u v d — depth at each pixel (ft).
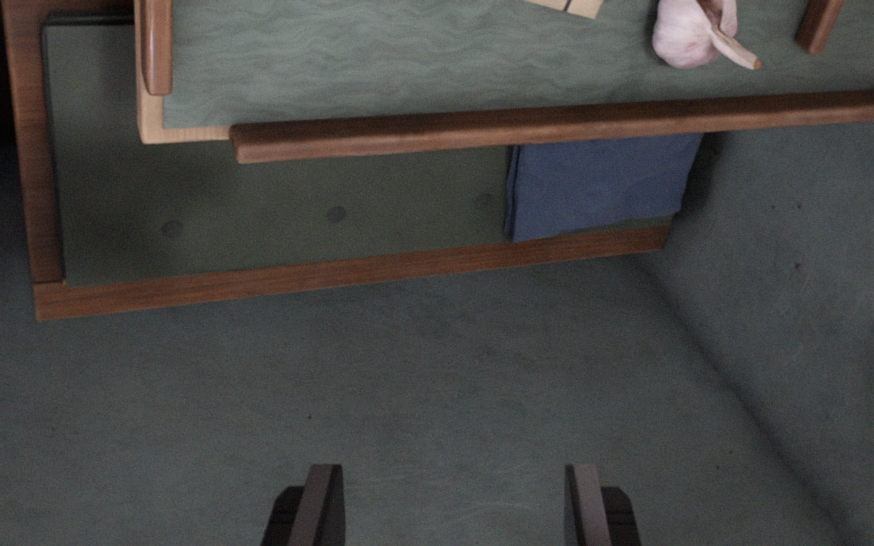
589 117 2.288
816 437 3.556
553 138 2.254
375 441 3.500
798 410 3.627
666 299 4.316
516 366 3.882
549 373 3.880
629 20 2.226
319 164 3.310
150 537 3.087
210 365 3.652
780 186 3.597
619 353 4.024
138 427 3.394
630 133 2.321
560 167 3.546
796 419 3.642
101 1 2.836
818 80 2.533
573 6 2.133
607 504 0.763
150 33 1.797
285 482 3.314
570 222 3.727
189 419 3.452
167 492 3.218
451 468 3.461
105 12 2.846
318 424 3.520
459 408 3.674
